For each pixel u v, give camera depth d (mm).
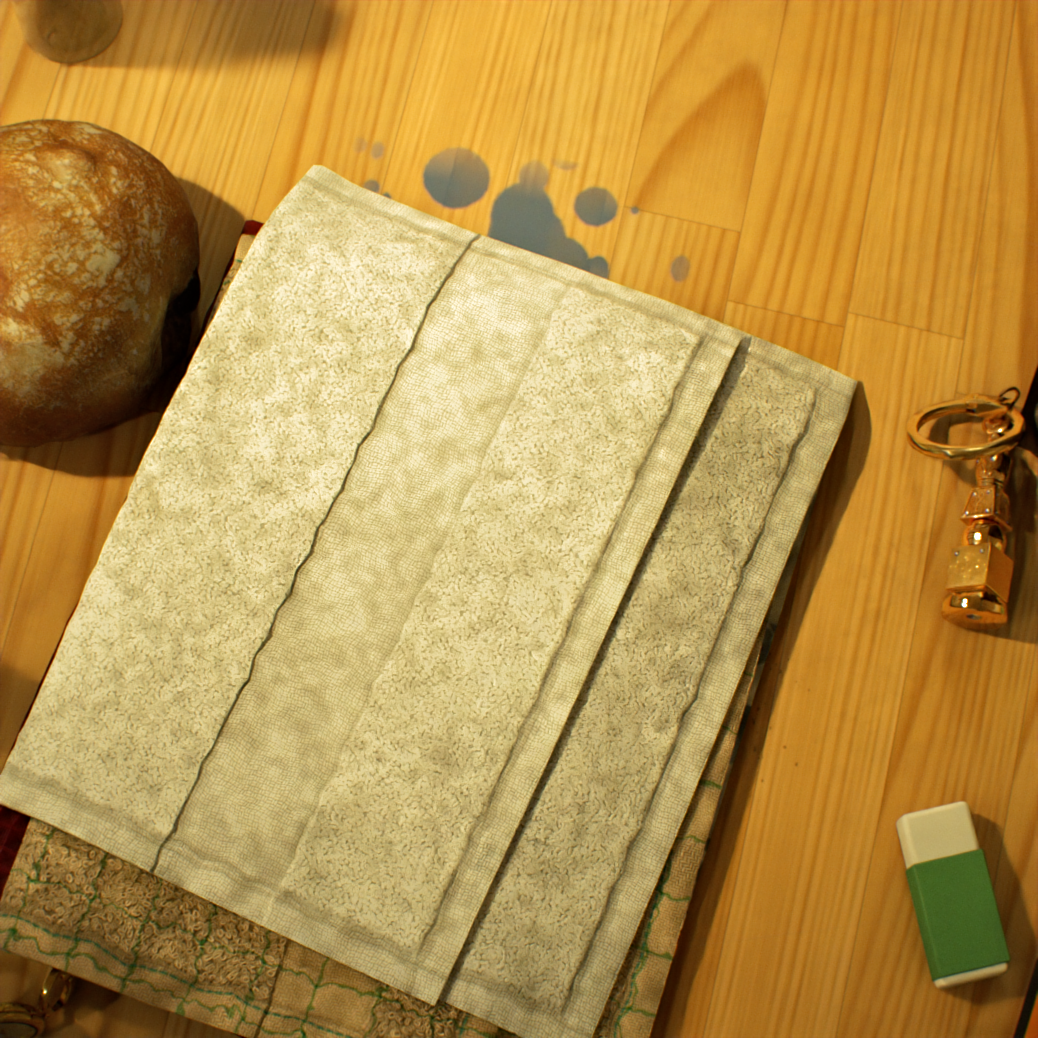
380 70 720
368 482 659
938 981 638
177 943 626
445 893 628
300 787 636
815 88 719
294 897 628
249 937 628
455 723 641
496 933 629
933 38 724
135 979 621
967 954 635
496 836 632
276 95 717
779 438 673
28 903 623
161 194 662
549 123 715
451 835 632
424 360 668
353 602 650
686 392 666
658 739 649
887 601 675
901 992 645
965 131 715
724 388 672
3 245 636
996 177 711
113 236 645
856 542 679
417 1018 623
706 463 665
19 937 619
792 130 715
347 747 639
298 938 625
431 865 630
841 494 683
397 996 625
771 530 668
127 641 647
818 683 668
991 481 673
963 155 713
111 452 686
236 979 625
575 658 645
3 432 665
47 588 675
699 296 700
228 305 671
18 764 641
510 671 645
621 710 647
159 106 716
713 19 725
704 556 661
